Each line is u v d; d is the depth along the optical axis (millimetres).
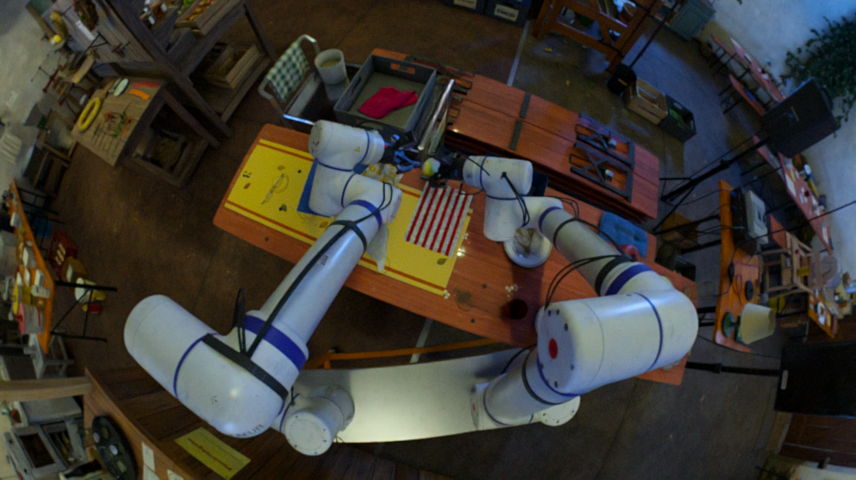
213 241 1752
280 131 1113
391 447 1477
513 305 963
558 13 1979
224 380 290
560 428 1518
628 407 1542
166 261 1695
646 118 2161
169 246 1725
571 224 678
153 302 328
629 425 1502
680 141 2138
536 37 2343
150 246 1715
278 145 1095
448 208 1043
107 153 1032
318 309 466
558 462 1450
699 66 2583
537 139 1623
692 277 1655
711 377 1569
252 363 323
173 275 1673
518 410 573
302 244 997
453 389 1015
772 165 1647
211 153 1925
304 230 1010
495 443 1496
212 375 288
